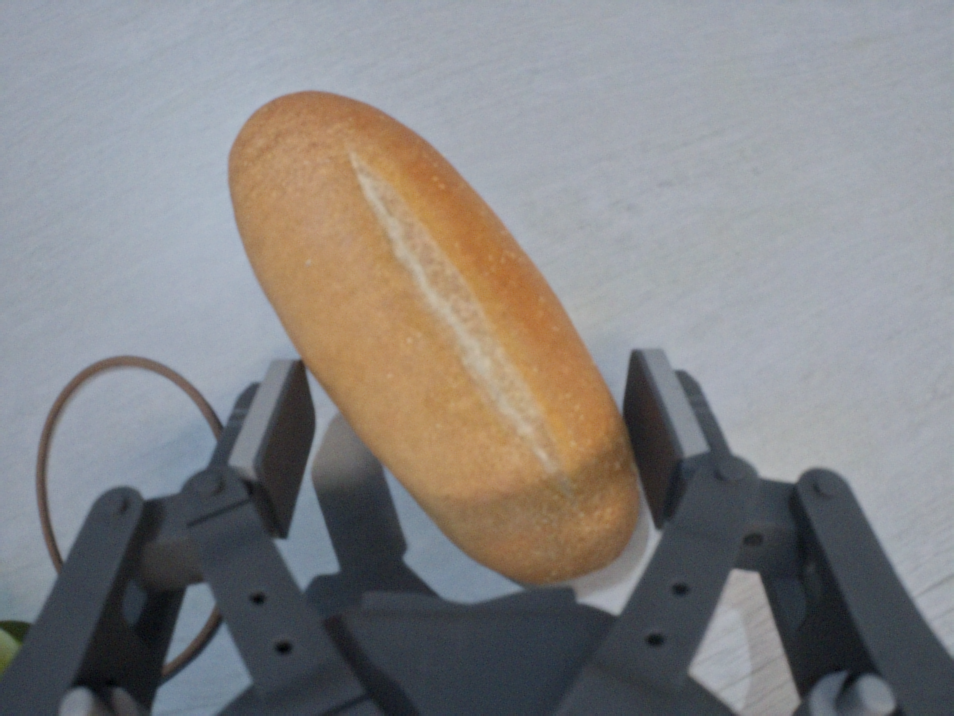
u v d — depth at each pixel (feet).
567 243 0.540
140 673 0.266
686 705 0.205
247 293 0.535
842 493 0.288
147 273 0.539
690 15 0.583
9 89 0.582
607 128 0.558
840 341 0.524
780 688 0.470
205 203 0.549
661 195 0.547
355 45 0.576
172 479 0.509
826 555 0.255
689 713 0.201
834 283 0.533
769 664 0.475
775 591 0.308
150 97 0.571
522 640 0.241
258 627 0.227
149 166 0.557
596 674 0.199
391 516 0.504
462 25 0.578
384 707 0.215
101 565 0.267
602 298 0.531
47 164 0.562
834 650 0.233
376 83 0.567
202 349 0.527
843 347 0.523
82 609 0.242
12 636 0.444
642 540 0.498
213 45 0.580
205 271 0.539
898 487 0.499
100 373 0.524
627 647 0.214
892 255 0.538
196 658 0.481
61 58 0.586
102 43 0.588
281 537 0.379
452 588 0.493
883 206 0.547
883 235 0.541
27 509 0.502
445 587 0.494
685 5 0.585
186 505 0.308
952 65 0.578
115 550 0.277
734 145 0.556
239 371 0.524
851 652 0.219
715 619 0.484
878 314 0.528
